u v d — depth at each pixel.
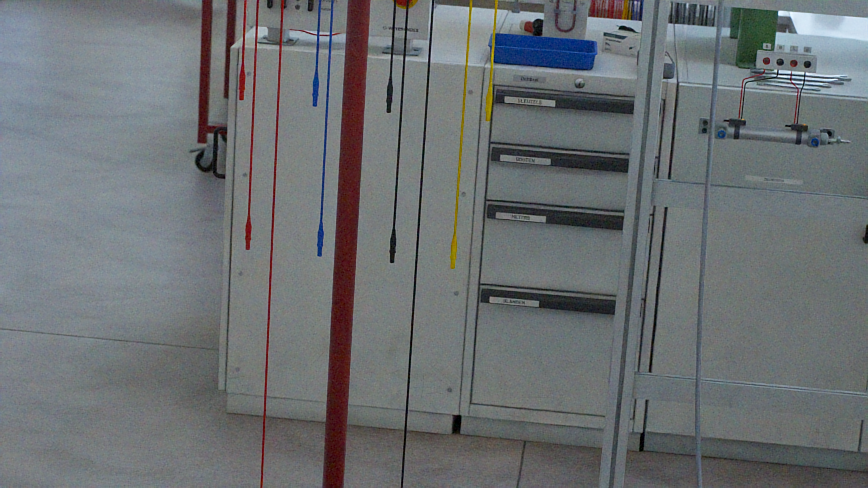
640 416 4.554
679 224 4.426
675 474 4.472
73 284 5.515
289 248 4.532
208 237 6.045
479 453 4.518
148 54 8.710
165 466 4.328
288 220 4.515
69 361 4.922
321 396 4.619
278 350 4.600
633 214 3.206
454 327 4.542
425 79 4.397
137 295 5.459
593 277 4.480
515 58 4.404
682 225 4.426
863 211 3.177
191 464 4.348
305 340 4.587
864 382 4.479
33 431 4.470
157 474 4.283
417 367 4.577
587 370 4.540
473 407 4.589
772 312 4.458
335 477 3.501
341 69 4.410
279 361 4.607
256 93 4.444
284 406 4.640
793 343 4.472
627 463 4.517
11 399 4.649
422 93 4.406
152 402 4.691
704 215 2.998
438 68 4.388
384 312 4.550
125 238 5.977
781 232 4.407
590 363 4.534
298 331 4.583
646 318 4.491
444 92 4.401
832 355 4.470
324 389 4.614
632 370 3.276
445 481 4.350
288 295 4.562
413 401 4.600
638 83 3.149
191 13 9.766
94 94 7.865
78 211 6.228
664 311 4.482
